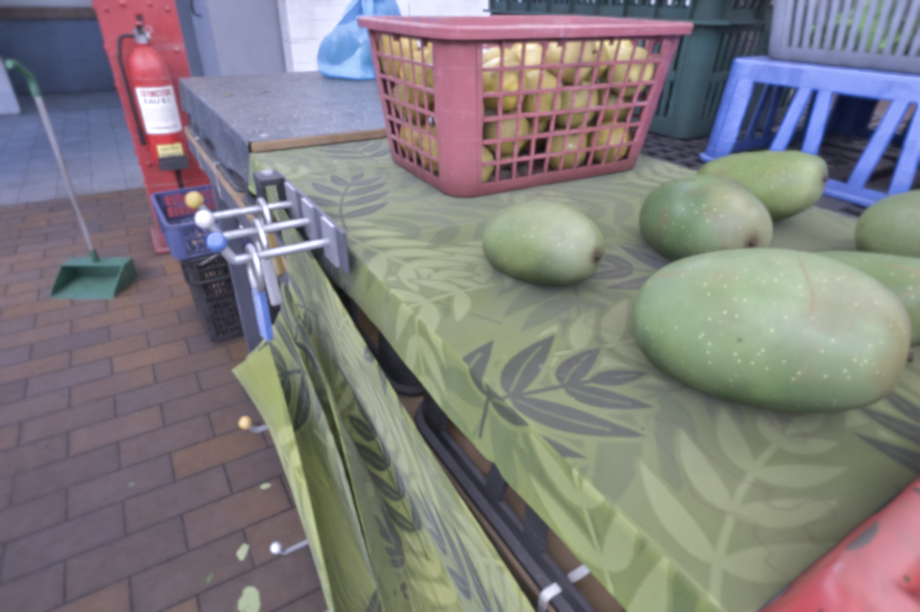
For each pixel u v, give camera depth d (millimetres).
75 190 3536
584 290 411
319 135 789
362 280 449
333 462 487
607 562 248
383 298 417
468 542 335
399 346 407
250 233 472
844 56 624
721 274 270
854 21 605
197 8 3838
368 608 484
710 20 761
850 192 607
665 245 432
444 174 583
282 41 3811
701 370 274
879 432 281
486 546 309
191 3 3804
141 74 2232
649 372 324
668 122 867
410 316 381
